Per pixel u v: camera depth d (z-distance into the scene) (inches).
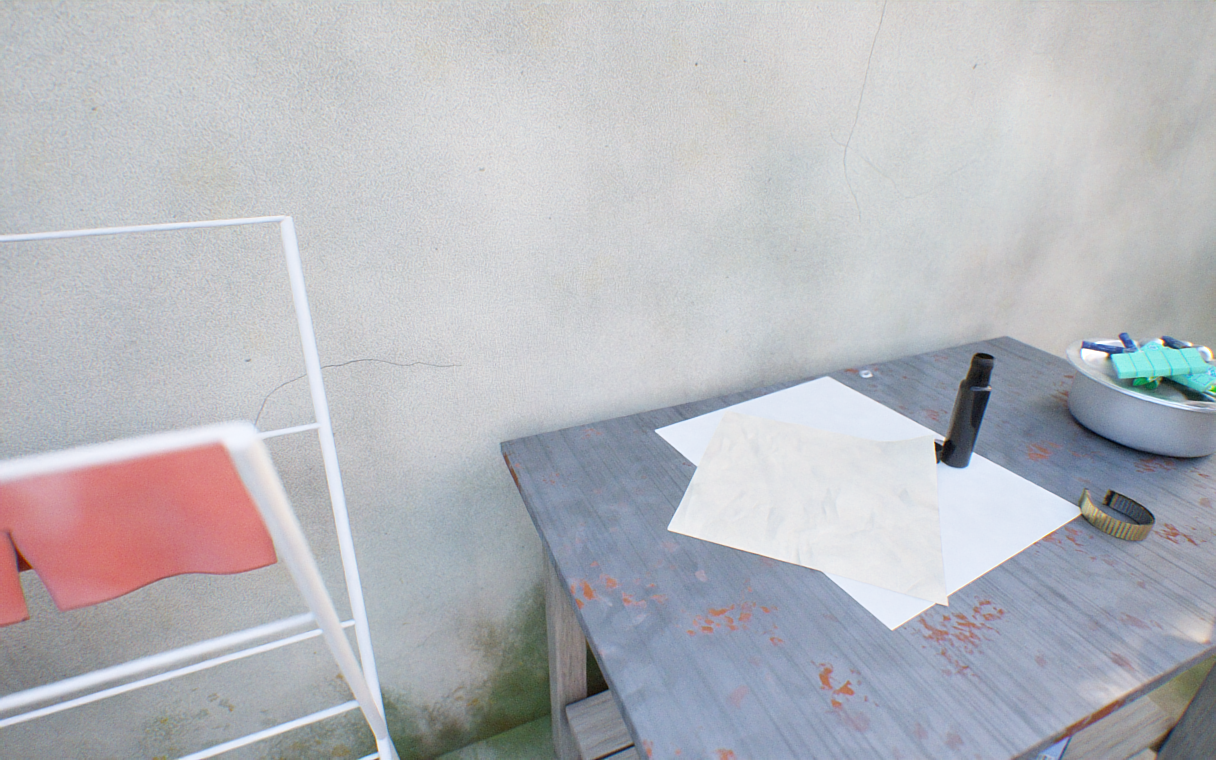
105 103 27.73
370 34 30.53
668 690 25.01
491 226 36.68
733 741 23.17
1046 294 60.37
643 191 39.54
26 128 27.06
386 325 36.63
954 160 48.72
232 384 34.62
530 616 50.88
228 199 31.01
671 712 24.17
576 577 30.40
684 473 38.10
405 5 30.61
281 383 35.64
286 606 41.66
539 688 54.85
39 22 25.89
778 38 38.90
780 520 34.21
